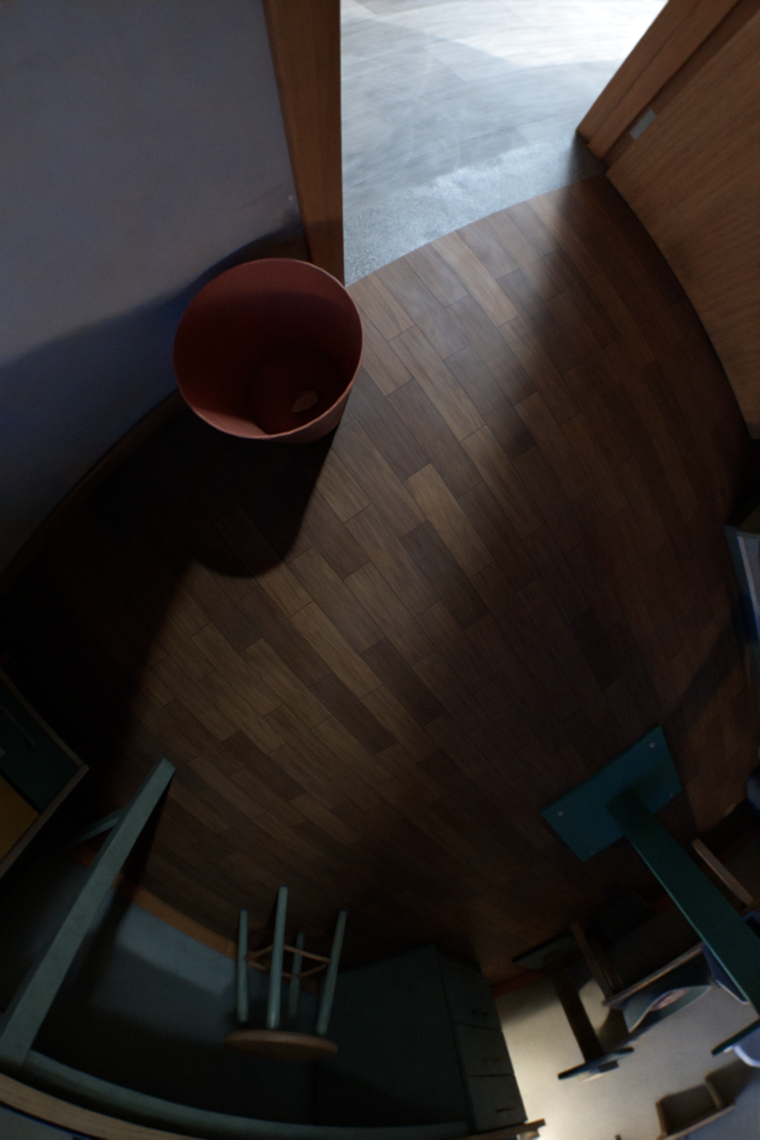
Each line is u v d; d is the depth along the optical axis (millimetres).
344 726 804
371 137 552
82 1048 348
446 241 620
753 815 1131
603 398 706
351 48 476
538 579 771
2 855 368
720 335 647
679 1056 508
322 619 751
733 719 943
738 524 742
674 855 660
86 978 519
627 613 809
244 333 501
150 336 408
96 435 516
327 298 423
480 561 753
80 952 568
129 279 296
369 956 1049
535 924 1086
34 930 517
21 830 431
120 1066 367
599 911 1124
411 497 718
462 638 783
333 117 225
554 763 882
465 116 547
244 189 277
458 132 558
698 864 1153
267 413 633
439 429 696
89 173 161
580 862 1006
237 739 793
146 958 703
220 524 699
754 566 721
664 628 830
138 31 82
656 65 289
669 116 354
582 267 644
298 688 777
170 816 833
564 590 781
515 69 508
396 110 536
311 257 455
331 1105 532
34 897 587
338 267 519
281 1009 860
